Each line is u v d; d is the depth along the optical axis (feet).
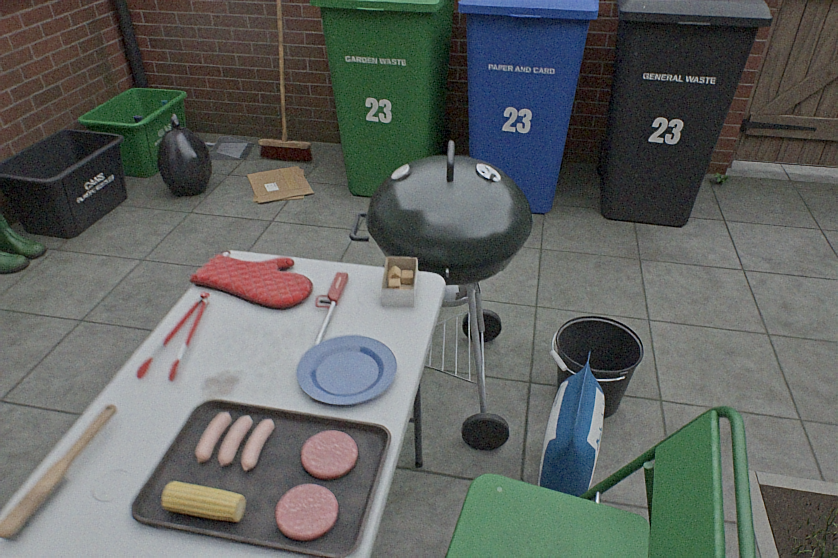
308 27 11.807
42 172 10.460
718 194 11.209
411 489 6.199
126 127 11.027
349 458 3.524
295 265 5.204
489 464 6.441
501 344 7.946
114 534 3.214
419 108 9.866
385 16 9.096
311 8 11.595
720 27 8.316
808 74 10.954
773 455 6.526
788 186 11.454
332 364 4.203
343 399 3.895
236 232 10.183
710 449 3.543
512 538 4.157
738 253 9.644
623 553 4.069
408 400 3.972
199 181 10.946
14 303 8.661
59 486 3.451
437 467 6.412
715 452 3.504
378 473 3.437
